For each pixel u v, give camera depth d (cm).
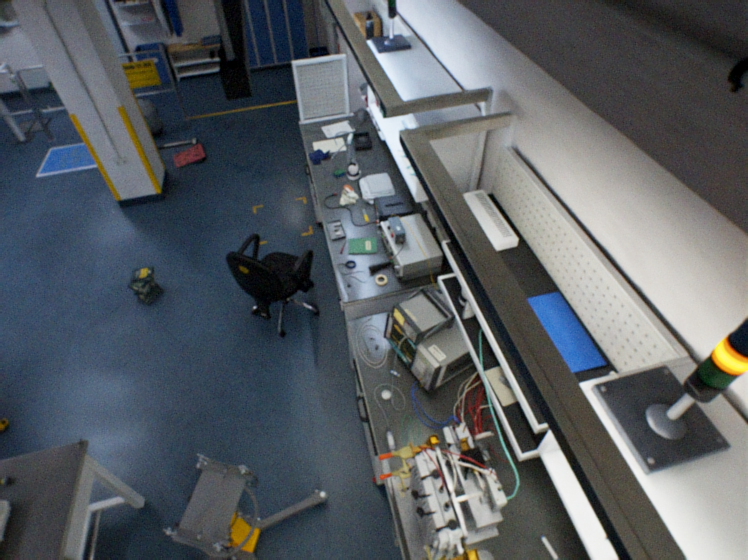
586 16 116.9
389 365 240.2
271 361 344.3
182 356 351.1
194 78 718.9
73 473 207.9
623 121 111.0
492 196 208.7
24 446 306.2
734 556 87.5
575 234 153.0
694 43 83.7
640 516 80.0
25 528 192.7
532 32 141.8
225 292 395.7
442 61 257.4
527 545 180.3
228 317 376.1
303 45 711.4
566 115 154.7
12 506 199.1
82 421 317.0
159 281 408.7
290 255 361.8
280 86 683.5
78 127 418.2
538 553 178.2
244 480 212.0
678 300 121.9
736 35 80.6
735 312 105.9
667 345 121.4
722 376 84.6
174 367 344.5
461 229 134.2
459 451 191.6
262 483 282.5
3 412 324.6
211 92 679.9
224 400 323.3
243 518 260.0
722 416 106.7
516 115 180.8
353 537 259.6
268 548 257.6
